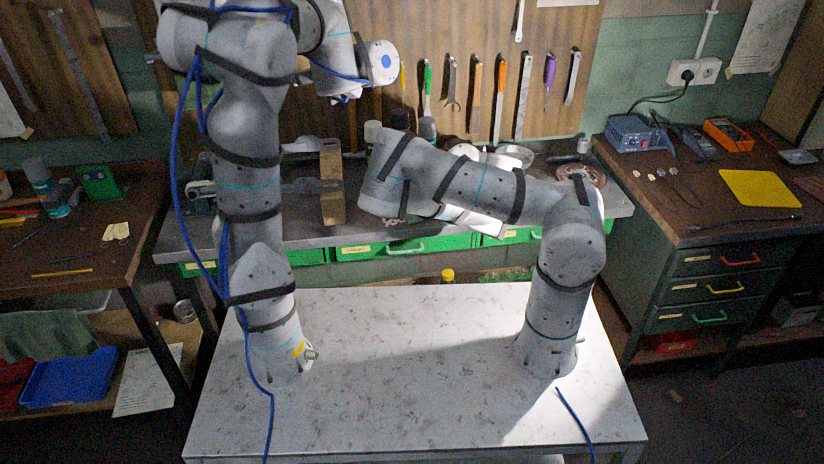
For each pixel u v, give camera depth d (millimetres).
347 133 1820
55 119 1634
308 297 1387
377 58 1107
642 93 1911
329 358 1232
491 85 1783
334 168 1640
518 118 1830
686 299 1704
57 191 1504
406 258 2268
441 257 2296
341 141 1837
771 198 1645
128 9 1481
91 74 1563
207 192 1506
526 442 1063
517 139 1885
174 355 1994
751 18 1772
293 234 1546
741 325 1902
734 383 2098
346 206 1653
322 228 1567
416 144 1055
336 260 1661
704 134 1977
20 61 1508
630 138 1829
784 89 1919
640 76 1863
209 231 1561
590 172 1725
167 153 1787
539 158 1868
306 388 1168
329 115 1766
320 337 1281
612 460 1169
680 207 1616
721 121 1973
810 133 1831
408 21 1604
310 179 1502
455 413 1116
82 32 1484
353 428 1091
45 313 1374
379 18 1585
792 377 2115
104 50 1525
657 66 1847
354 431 1086
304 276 2248
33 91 1568
